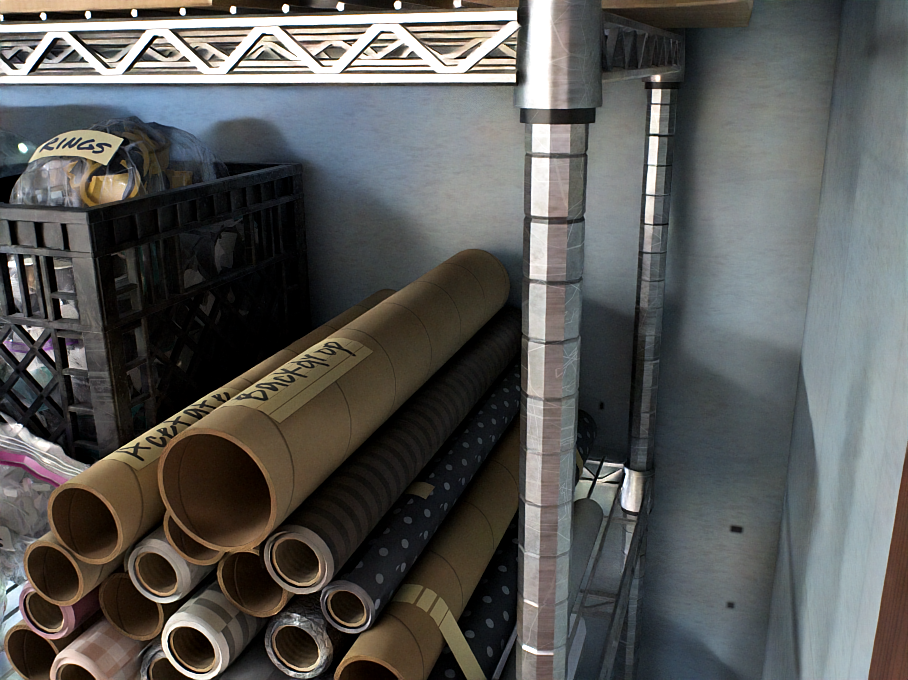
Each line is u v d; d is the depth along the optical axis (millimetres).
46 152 681
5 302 644
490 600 564
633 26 422
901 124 379
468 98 828
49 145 685
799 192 760
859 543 387
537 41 325
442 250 881
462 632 530
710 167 777
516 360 804
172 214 688
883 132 428
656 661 942
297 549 474
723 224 788
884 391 361
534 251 353
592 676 974
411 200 876
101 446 652
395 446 543
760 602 884
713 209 787
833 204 633
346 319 767
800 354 800
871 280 423
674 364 840
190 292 712
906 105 371
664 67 583
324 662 480
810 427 650
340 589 465
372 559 484
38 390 660
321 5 380
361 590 462
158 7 371
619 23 379
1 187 867
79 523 501
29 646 564
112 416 640
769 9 726
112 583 527
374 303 819
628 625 884
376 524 505
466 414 656
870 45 507
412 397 618
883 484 344
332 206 905
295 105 885
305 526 446
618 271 831
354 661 476
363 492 491
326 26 350
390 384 551
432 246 883
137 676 530
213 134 925
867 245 447
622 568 873
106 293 619
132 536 481
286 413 453
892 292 364
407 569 509
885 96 432
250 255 800
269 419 442
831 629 447
